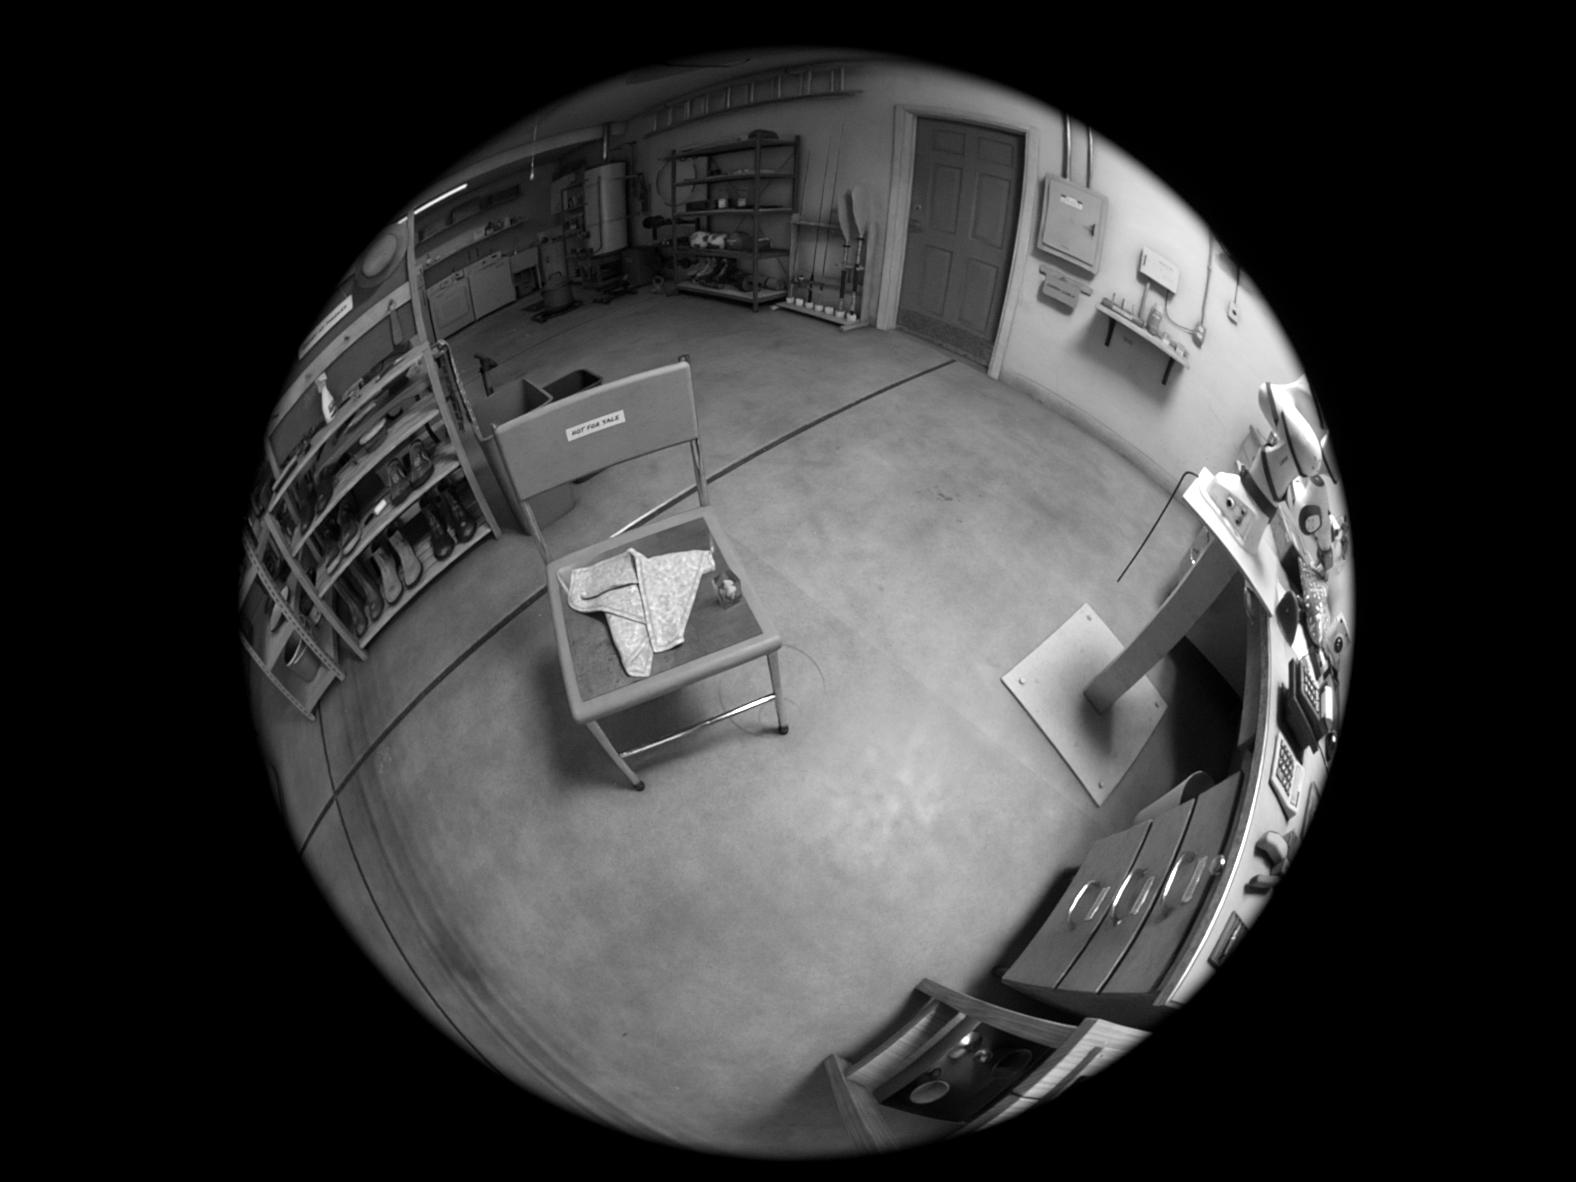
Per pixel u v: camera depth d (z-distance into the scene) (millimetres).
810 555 1519
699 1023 666
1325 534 344
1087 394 2086
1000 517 1684
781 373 2316
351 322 542
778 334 2709
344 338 532
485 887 799
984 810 1033
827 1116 442
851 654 1307
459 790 959
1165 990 166
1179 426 1675
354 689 1069
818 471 1783
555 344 2859
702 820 1014
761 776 1091
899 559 1524
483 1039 399
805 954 813
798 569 1483
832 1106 474
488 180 2321
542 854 902
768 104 1546
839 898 906
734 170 2199
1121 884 495
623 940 795
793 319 2927
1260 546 571
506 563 1468
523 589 1400
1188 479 1806
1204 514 590
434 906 696
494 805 957
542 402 1340
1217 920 191
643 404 739
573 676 734
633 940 799
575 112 1214
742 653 781
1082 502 1803
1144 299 1323
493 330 3609
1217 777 979
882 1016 692
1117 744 1107
